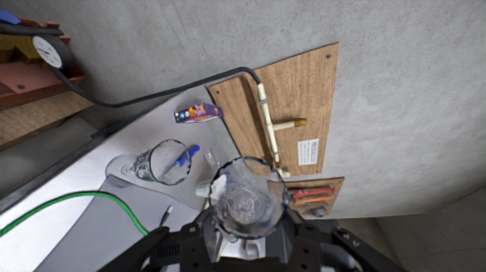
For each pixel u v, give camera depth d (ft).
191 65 1.367
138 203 0.783
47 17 1.122
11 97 0.723
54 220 0.443
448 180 2.155
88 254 0.511
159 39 1.220
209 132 1.874
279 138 1.855
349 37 1.030
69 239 0.467
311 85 1.296
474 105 1.192
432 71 1.071
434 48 0.953
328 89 1.299
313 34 1.058
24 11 1.094
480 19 0.783
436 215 3.209
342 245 0.194
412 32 0.918
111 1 1.023
